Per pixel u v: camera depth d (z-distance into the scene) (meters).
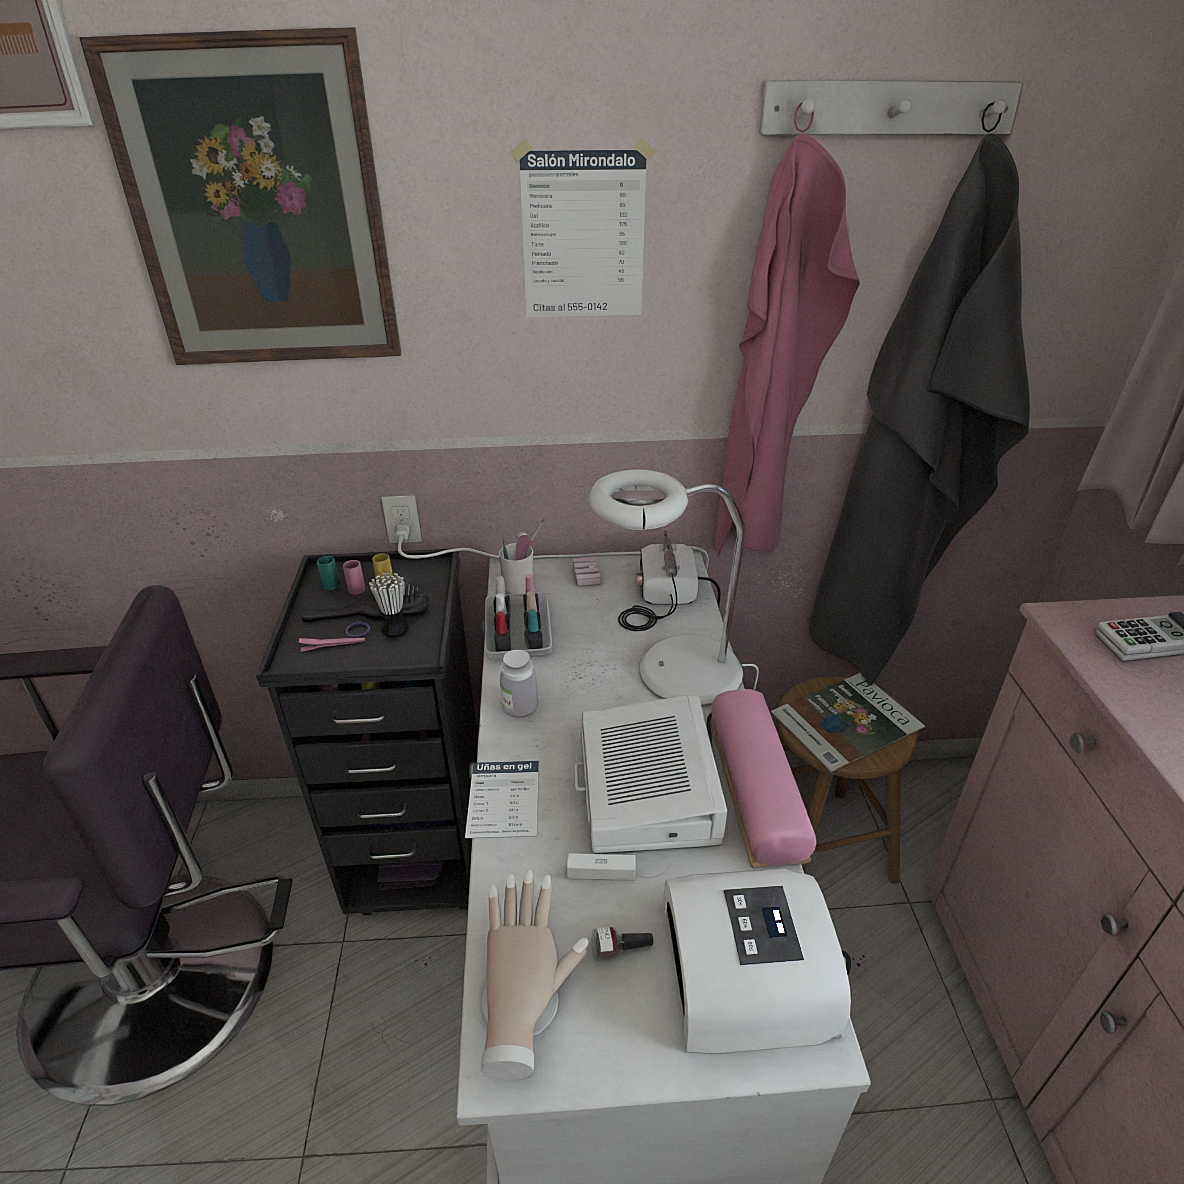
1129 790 1.178
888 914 1.923
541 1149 0.974
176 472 1.650
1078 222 1.483
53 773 1.115
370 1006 1.753
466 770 1.773
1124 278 1.549
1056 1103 1.382
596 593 1.692
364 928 1.905
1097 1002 1.266
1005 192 1.387
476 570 1.840
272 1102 1.592
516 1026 0.903
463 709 1.773
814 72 1.316
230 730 2.073
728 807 1.235
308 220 1.388
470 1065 0.931
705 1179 1.070
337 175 1.351
